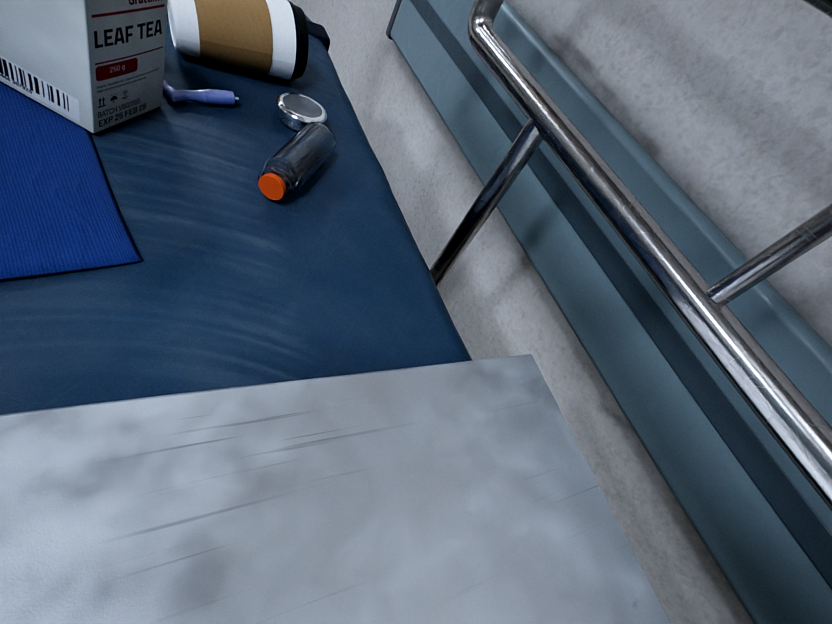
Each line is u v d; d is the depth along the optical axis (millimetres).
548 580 217
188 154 309
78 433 170
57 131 269
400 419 236
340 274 304
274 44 376
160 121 317
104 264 230
